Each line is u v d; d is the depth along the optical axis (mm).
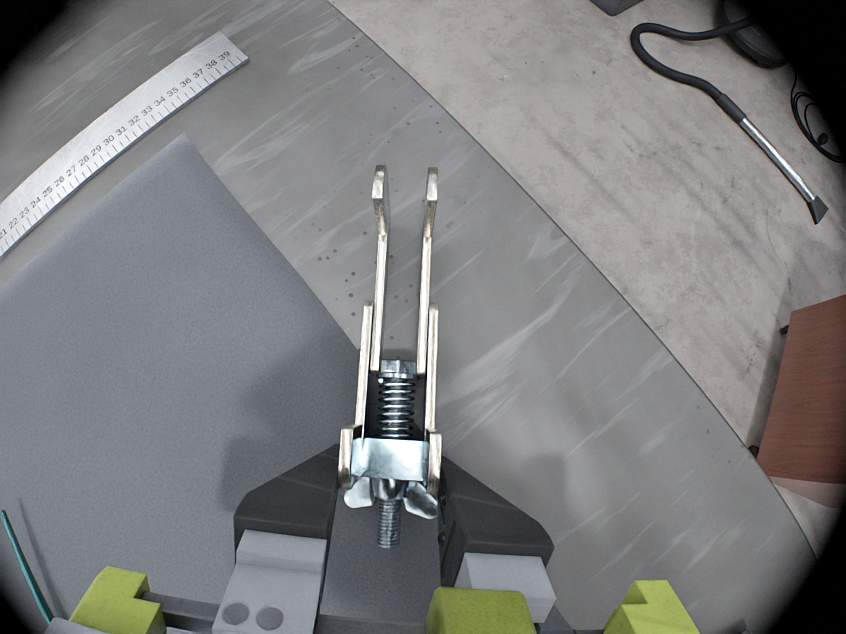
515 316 212
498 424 202
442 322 212
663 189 1196
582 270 216
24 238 226
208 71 241
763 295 1130
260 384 204
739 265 1148
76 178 229
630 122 1241
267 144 233
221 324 210
